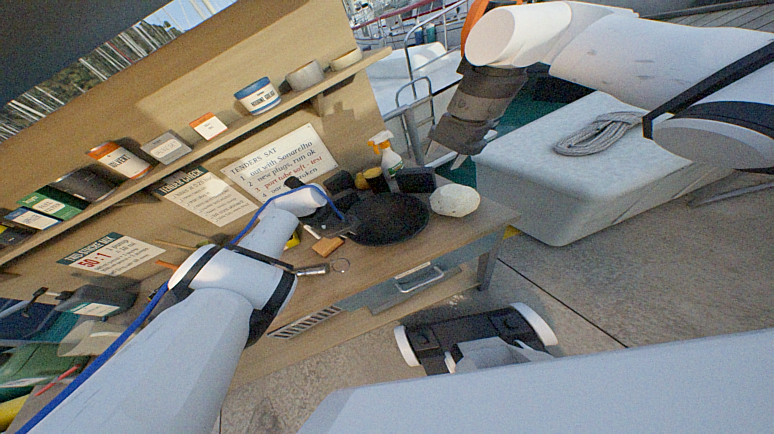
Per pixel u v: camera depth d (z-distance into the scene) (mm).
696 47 180
